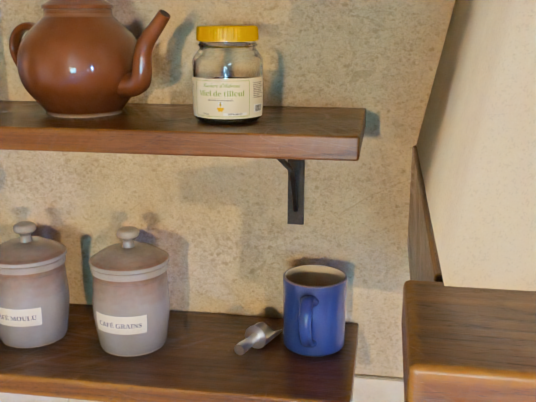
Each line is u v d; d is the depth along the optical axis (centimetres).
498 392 34.4
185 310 104.3
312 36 91.3
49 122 80.5
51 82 80.4
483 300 42.6
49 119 82.7
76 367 87.6
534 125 43.6
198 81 78.6
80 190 102.2
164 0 93.3
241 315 102.4
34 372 86.4
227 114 78.1
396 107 91.8
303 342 87.1
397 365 101.0
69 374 85.9
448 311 41.1
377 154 93.8
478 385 34.5
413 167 85.4
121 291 87.5
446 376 34.6
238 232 99.8
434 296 43.2
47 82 80.5
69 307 105.2
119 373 86.1
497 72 44.7
